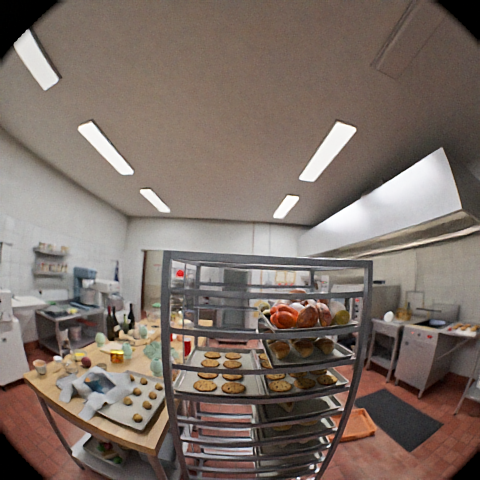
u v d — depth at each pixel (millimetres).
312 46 737
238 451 976
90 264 3247
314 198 3384
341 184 2715
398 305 2667
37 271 1619
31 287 1556
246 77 1090
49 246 1916
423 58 423
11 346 627
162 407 631
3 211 956
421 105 870
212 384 593
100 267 3628
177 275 4467
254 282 4919
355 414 1293
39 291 1728
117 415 462
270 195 3417
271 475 460
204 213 4648
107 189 3040
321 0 344
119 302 3207
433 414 720
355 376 514
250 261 543
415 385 1253
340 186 2786
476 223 1162
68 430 517
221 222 5083
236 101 1355
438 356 1169
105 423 382
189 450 913
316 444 515
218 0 414
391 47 478
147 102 1256
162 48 737
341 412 505
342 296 573
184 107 1395
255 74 1057
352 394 497
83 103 1002
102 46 520
